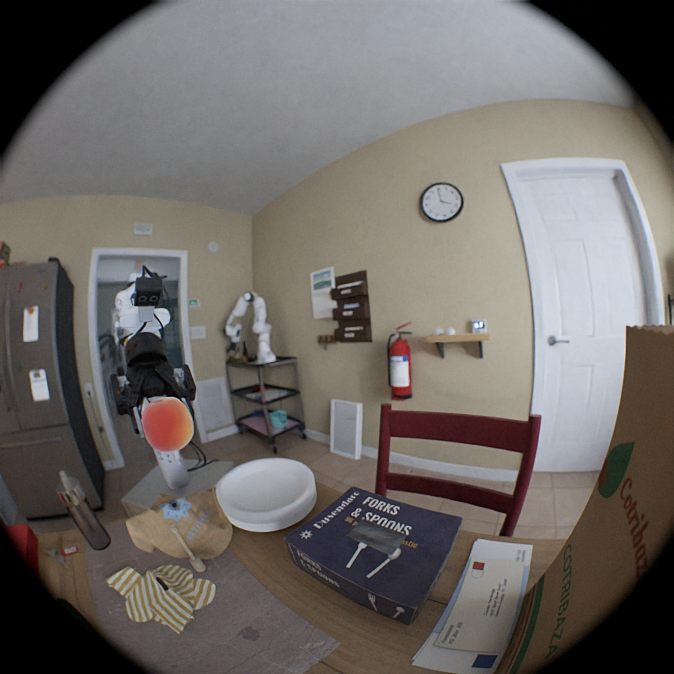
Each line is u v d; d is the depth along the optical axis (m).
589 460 0.832
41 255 0.748
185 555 0.226
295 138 1.433
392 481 0.477
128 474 1.294
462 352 1.356
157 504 0.336
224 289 2.468
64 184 0.686
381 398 1.768
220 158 1.473
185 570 0.192
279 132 1.329
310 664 0.073
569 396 0.991
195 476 0.668
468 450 1.349
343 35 0.483
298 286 2.237
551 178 0.859
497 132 0.925
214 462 0.785
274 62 0.644
